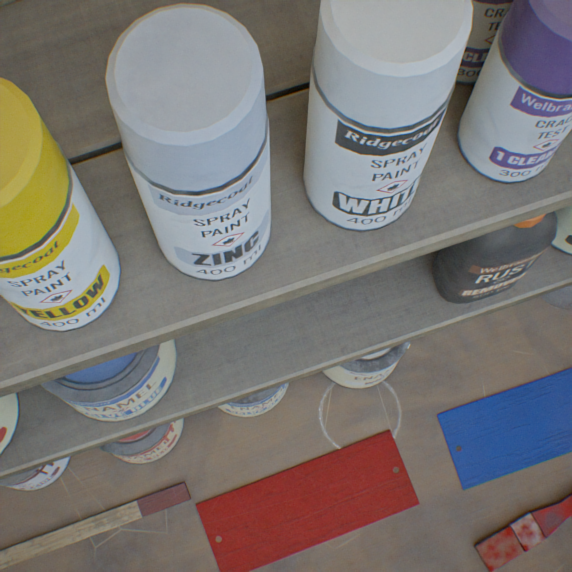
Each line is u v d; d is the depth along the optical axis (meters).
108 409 0.803
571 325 1.310
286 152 0.596
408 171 0.503
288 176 0.593
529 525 1.231
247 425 1.274
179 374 0.887
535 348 1.302
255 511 1.245
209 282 0.576
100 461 1.261
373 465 1.260
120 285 0.575
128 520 1.237
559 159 0.597
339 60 0.404
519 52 0.462
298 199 0.589
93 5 0.620
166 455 1.264
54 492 1.251
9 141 0.382
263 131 0.431
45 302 0.502
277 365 0.890
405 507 1.248
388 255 0.583
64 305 0.516
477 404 1.280
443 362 1.296
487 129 0.541
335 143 0.475
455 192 0.591
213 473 1.259
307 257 0.580
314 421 1.276
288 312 0.902
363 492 1.252
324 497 1.250
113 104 0.390
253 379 0.887
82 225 0.464
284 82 0.608
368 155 0.471
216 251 0.520
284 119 0.601
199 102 0.387
